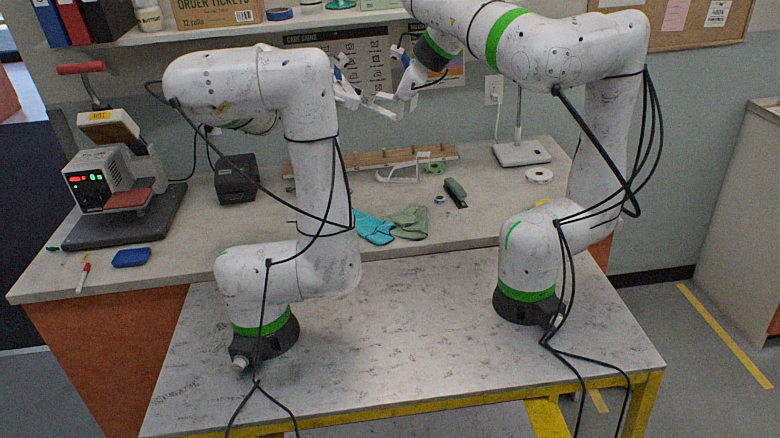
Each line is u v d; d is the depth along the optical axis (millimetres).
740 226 2235
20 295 1444
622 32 939
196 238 1615
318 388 1096
